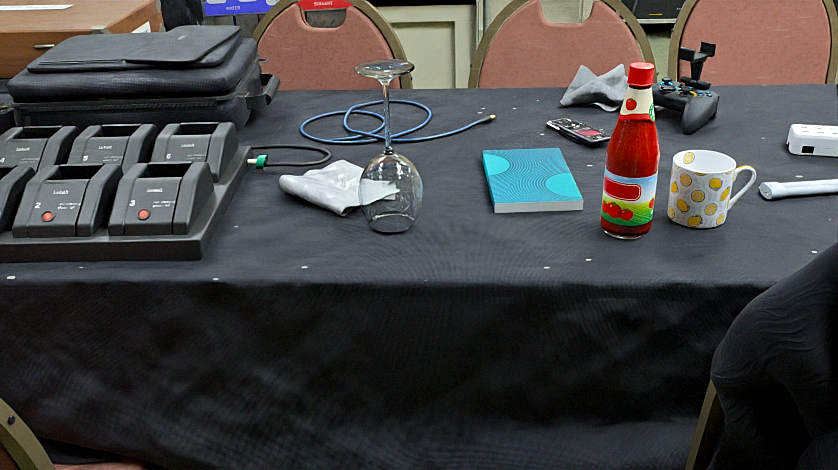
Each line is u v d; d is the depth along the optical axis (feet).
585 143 4.487
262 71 5.808
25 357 3.428
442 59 11.110
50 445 3.642
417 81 11.270
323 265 3.326
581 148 4.422
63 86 4.452
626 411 3.523
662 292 3.157
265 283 3.242
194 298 3.293
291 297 3.267
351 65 5.608
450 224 3.649
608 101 5.058
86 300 3.324
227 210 3.849
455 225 3.638
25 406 3.480
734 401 2.686
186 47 4.701
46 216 3.447
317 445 3.573
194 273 3.307
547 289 3.180
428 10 10.652
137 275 3.298
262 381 3.483
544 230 3.570
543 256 3.350
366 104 5.156
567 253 3.370
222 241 3.566
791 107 4.918
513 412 3.562
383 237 3.555
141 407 3.504
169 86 4.461
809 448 2.678
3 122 4.882
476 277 3.205
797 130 4.247
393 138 4.644
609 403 3.488
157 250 3.397
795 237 3.444
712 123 4.710
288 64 5.738
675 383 3.408
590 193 3.901
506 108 5.056
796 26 6.400
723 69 6.538
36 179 3.586
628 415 3.539
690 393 3.447
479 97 5.267
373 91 5.431
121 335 3.391
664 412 3.524
